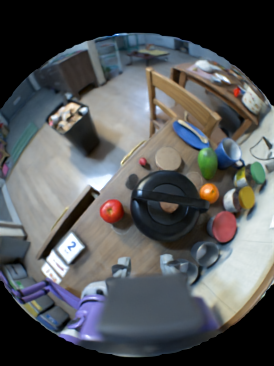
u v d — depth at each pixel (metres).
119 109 1.435
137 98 1.459
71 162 1.342
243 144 0.854
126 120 1.397
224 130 1.185
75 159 1.345
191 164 0.442
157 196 0.262
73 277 0.394
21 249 1.103
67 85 1.152
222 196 0.418
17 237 1.045
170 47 1.817
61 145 1.392
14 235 0.985
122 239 0.412
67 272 0.397
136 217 0.333
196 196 0.332
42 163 1.370
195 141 0.452
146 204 0.334
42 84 1.552
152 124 0.936
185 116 0.871
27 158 1.409
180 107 0.902
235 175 0.406
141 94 1.472
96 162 1.323
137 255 0.401
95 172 1.305
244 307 0.055
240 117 1.328
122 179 0.444
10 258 1.002
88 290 0.341
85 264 0.402
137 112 1.412
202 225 0.406
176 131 0.454
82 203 0.477
